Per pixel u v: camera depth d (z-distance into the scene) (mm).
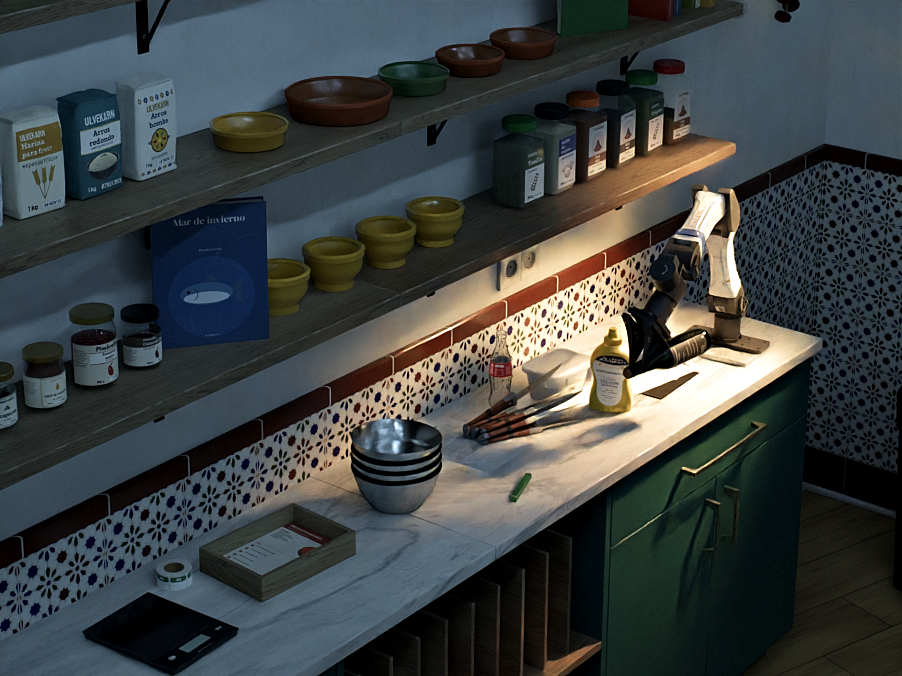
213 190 3313
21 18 2949
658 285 4209
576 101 4392
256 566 3685
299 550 3744
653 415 4372
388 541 3817
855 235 5702
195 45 3568
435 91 3854
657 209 5008
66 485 3529
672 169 4541
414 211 4005
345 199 3999
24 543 3454
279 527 3828
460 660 3930
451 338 4368
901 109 5525
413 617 3859
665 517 4381
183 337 3526
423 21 4087
